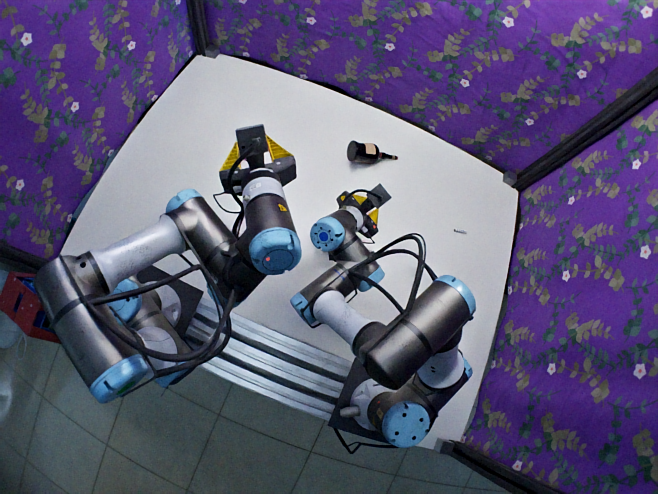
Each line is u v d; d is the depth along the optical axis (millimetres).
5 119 387
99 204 755
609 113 534
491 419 667
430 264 847
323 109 942
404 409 492
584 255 579
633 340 368
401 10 626
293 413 1341
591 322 495
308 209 839
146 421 1214
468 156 979
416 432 482
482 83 716
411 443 475
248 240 376
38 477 966
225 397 1316
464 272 856
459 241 881
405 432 480
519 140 842
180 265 749
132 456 1144
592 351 458
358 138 928
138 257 351
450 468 1342
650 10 297
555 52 522
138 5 567
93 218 742
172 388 1286
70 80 512
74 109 572
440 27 623
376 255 558
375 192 666
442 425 725
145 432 1197
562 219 715
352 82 922
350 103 965
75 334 251
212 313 693
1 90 343
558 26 461
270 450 1272
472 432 700
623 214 484
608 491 267
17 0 277
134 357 282
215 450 1232
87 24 464
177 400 1274
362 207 689
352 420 662
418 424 487
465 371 534
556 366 546
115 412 1195
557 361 548
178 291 687
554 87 612
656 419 256
